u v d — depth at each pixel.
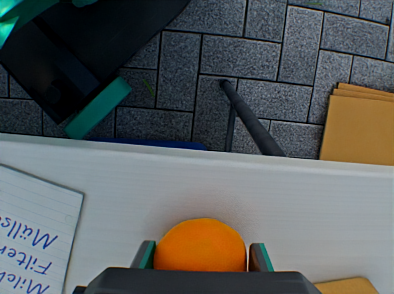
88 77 0.774
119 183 0.233
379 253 0.259
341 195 0.240
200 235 0.204
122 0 0.739
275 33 0.933
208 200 0.238
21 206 0.233
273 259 0.256
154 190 0.235
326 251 0.255
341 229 0.249
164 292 0.144
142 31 0.762
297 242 0.251
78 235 0.245
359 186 0.238
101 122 1.001
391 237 0.254
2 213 0.235
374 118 0.977
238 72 0.966
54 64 0.737
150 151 0.234
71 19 0.747
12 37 0.733
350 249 0.256
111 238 0.247
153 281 0.152
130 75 0.960
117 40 0.766
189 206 0.239
